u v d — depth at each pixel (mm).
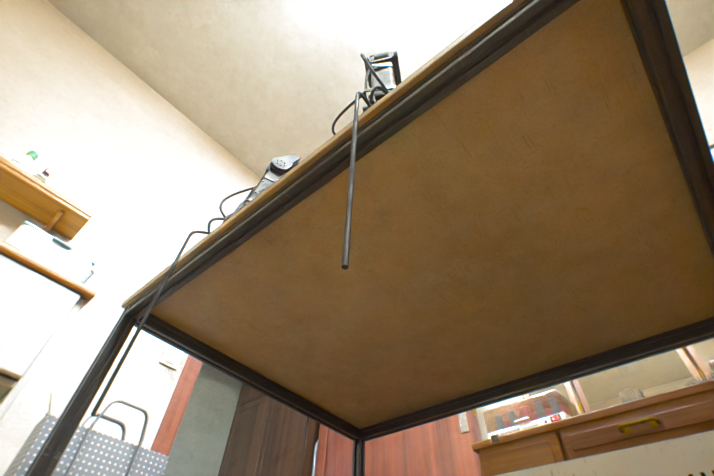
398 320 1002
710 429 911
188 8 2117
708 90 1940
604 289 894
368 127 630
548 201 742
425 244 827
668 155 669
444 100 623
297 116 2496
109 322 1540
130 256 1748
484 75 595
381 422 1391
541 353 1072
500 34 526
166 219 2002
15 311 910
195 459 2966
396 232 808
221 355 1131
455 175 713
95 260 1620
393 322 1009
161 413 1519
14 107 1683
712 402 933
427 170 708
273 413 2995
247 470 2805
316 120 2509
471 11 2070
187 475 2869
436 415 1267
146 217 1916
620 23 542
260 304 983
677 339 959
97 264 1618
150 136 2206
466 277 888
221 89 2402
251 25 2159
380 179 725
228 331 1066
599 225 774
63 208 1473
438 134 662
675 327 974
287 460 2589
